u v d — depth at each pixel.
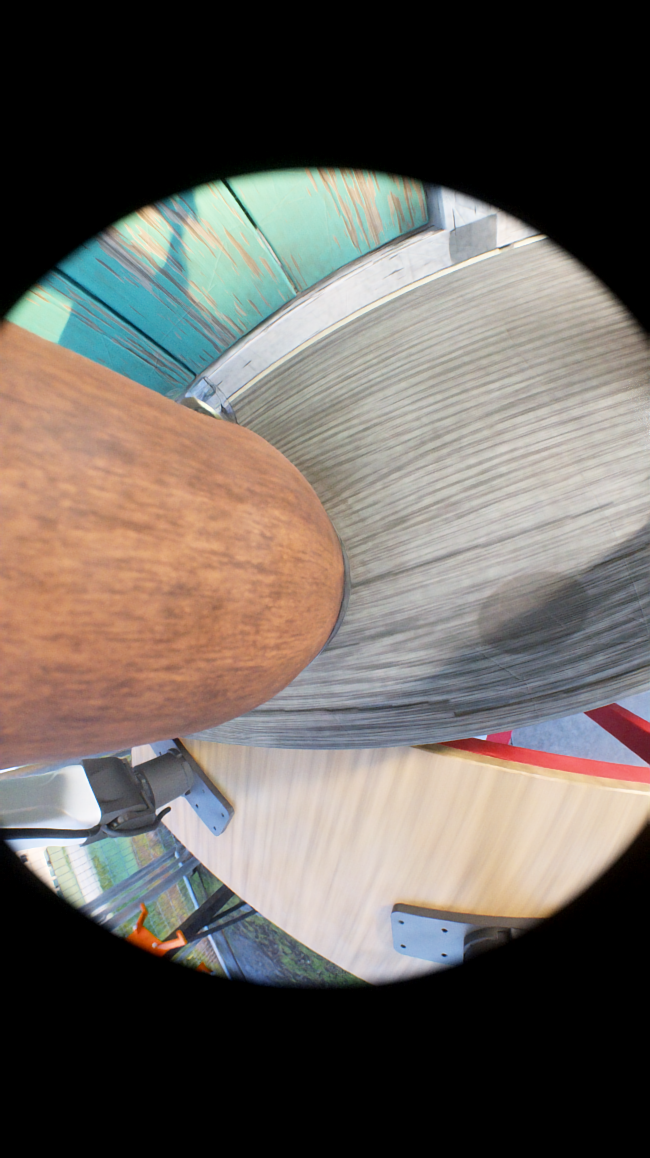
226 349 0.178
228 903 1.249
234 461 0.057
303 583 0.070
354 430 0.150
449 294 0.125
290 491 0.071
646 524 0.072
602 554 0.082
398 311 0.144
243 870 0.228
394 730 0.119
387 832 0.165
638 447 0.073
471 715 0.103
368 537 0.138
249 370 0.198
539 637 0.093
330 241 0.111
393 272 0.130
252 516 0.056
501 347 0.108
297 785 0.210
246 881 0.224
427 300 0.133
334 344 0.168
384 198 0.084
